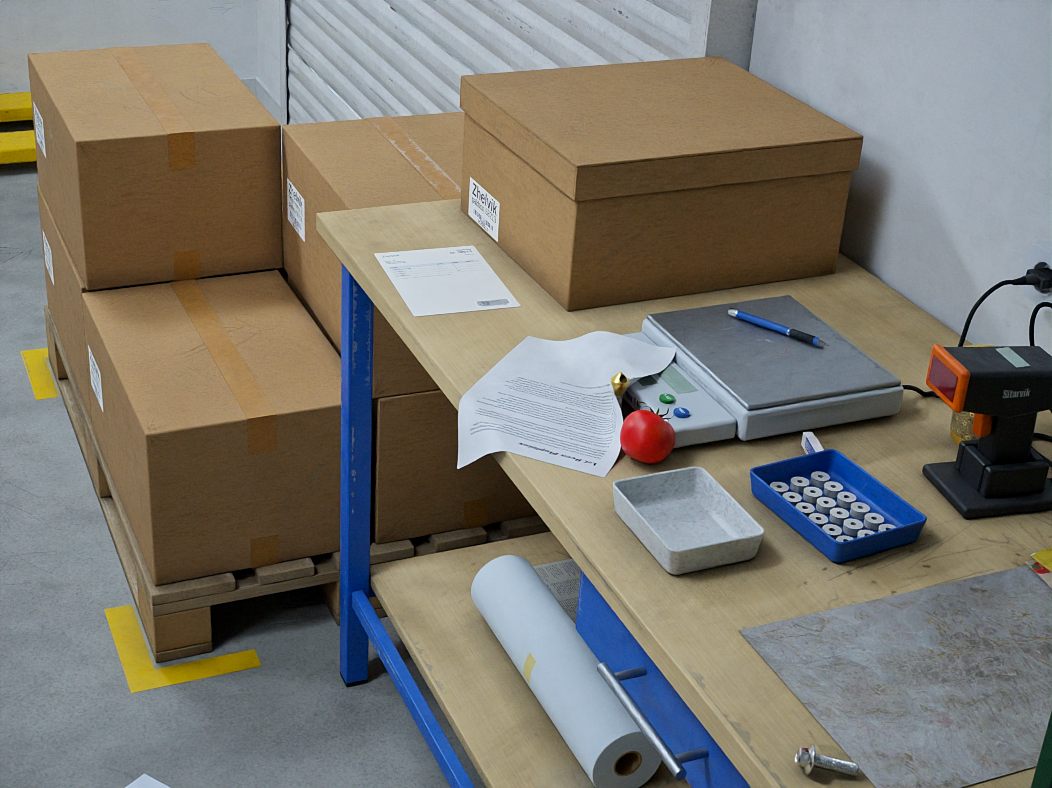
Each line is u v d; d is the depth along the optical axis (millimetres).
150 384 2708
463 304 2107
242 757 2550
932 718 1403
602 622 1669
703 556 1573
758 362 1891
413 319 2059
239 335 2891
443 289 2146
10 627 2811
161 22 5260
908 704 1418
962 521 1699
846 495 1709
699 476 1700
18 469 3276
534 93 2254
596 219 2058
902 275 2248
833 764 1323
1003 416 1669
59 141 3067
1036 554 1628
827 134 2168
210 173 3009
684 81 2348
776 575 1588
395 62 3931
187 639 2748
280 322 2948
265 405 2666
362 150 2921
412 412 2749
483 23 3399
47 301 3982
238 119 3034
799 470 1746
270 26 5231
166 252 3046
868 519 1667
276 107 5258
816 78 2376
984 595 1576
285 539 2765
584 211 2045
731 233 2161
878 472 1781
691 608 1530
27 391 3569
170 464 2603
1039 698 1436
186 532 2676
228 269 3116
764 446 1818
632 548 1616
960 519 1703
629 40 2799
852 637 1502
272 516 2732
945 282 2161
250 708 2656
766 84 2359
